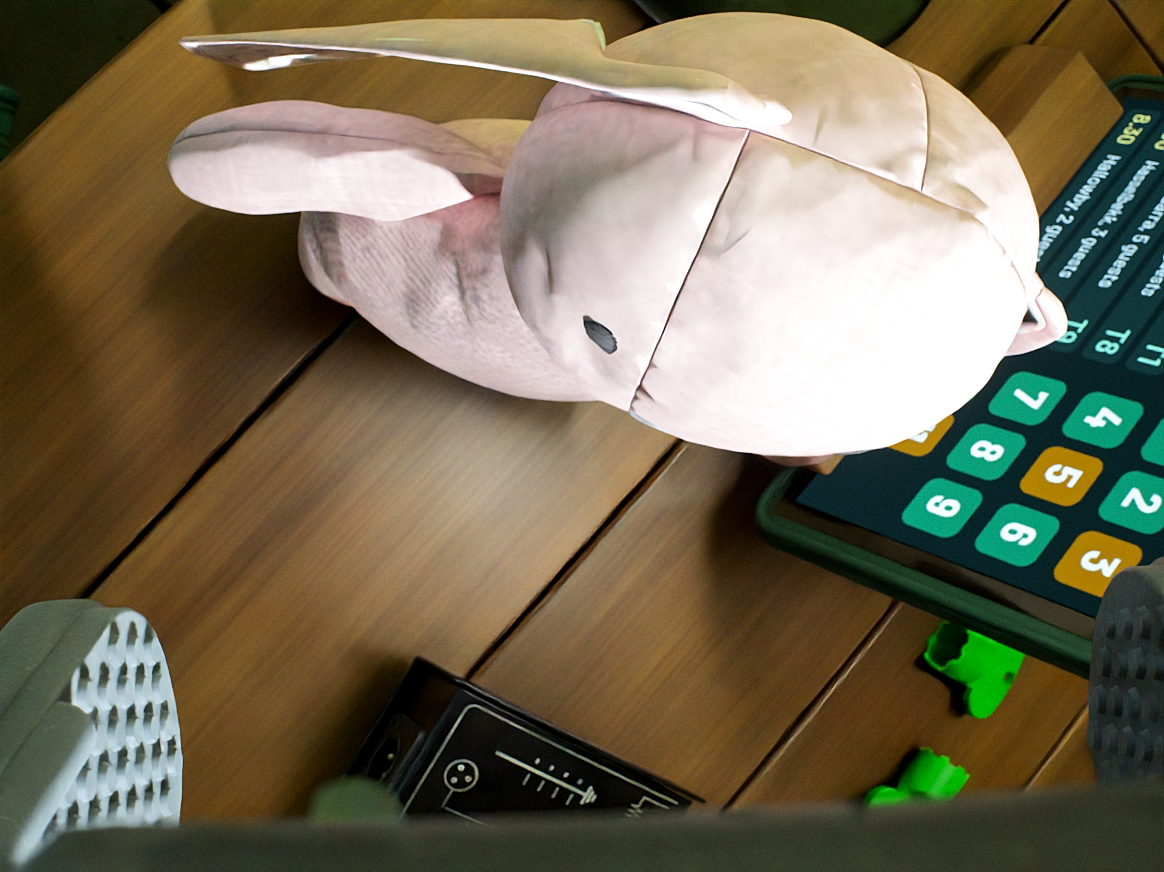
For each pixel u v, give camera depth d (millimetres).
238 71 429
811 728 531
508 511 476
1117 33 575
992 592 420
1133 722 122
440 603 468
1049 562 416
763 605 519
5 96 1041
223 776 441
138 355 423
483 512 472
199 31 423
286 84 435
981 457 456
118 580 424
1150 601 117
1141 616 118
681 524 503
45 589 415
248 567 441
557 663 487
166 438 428
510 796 435
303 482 447
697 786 513
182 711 435
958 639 554
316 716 453
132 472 424
